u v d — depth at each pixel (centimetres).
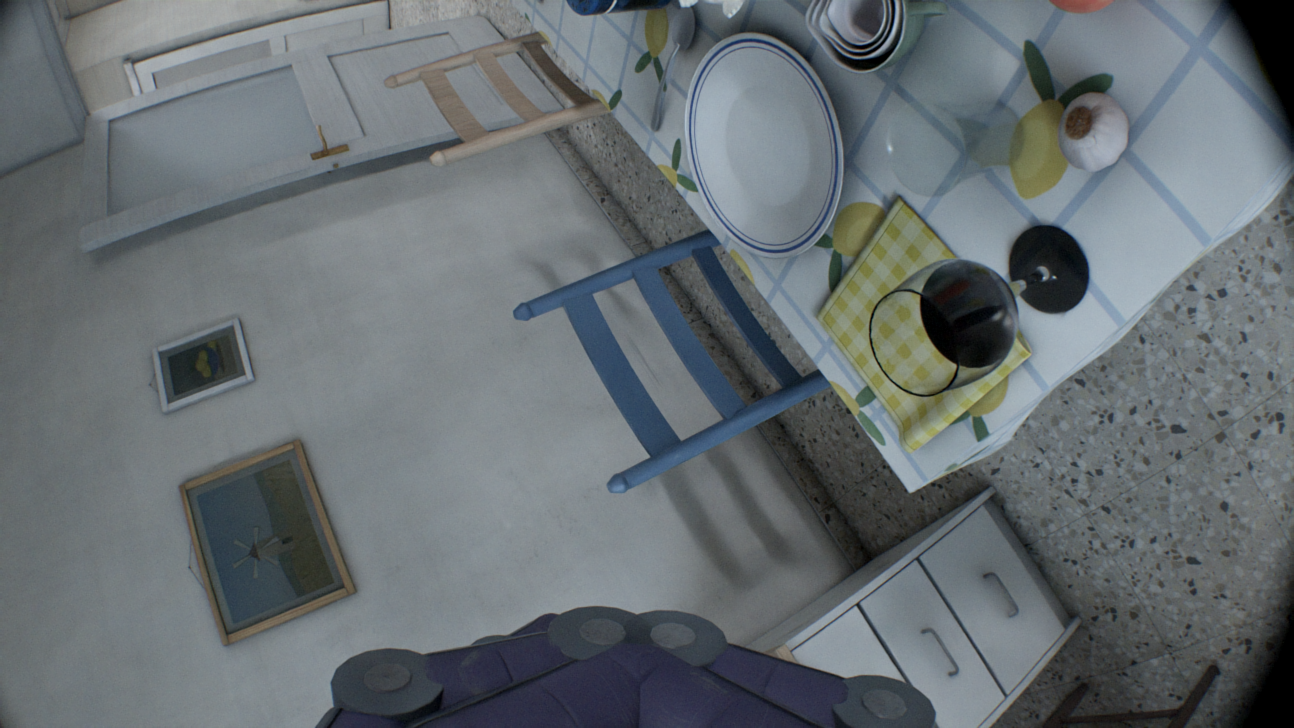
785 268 76.0
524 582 173.9
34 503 152.4
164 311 196.3
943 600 127.0
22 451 159.2
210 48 395.6
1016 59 41.9
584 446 199.4
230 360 191.0
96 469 163.3
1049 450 126.3
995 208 49.1
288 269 214.6
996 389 55.2
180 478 168.6
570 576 177.1
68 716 125.3
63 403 171.0
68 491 157.5
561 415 203.7
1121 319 41.9
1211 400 89.2
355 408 191.9
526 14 108.8
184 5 401.3
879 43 46.2
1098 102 35.1
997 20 41.8
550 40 104.9
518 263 233.6
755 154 72.2
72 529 152.2
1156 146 34.8
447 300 219.4
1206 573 95.6
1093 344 44.8
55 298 189.6
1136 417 104.9
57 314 186.6
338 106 246.2
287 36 426.0
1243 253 76.6
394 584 166.7
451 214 241.0
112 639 140.1
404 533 174.7
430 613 164.5
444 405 198.2
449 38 289.1
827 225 64.5
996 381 53.5
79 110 219.2
